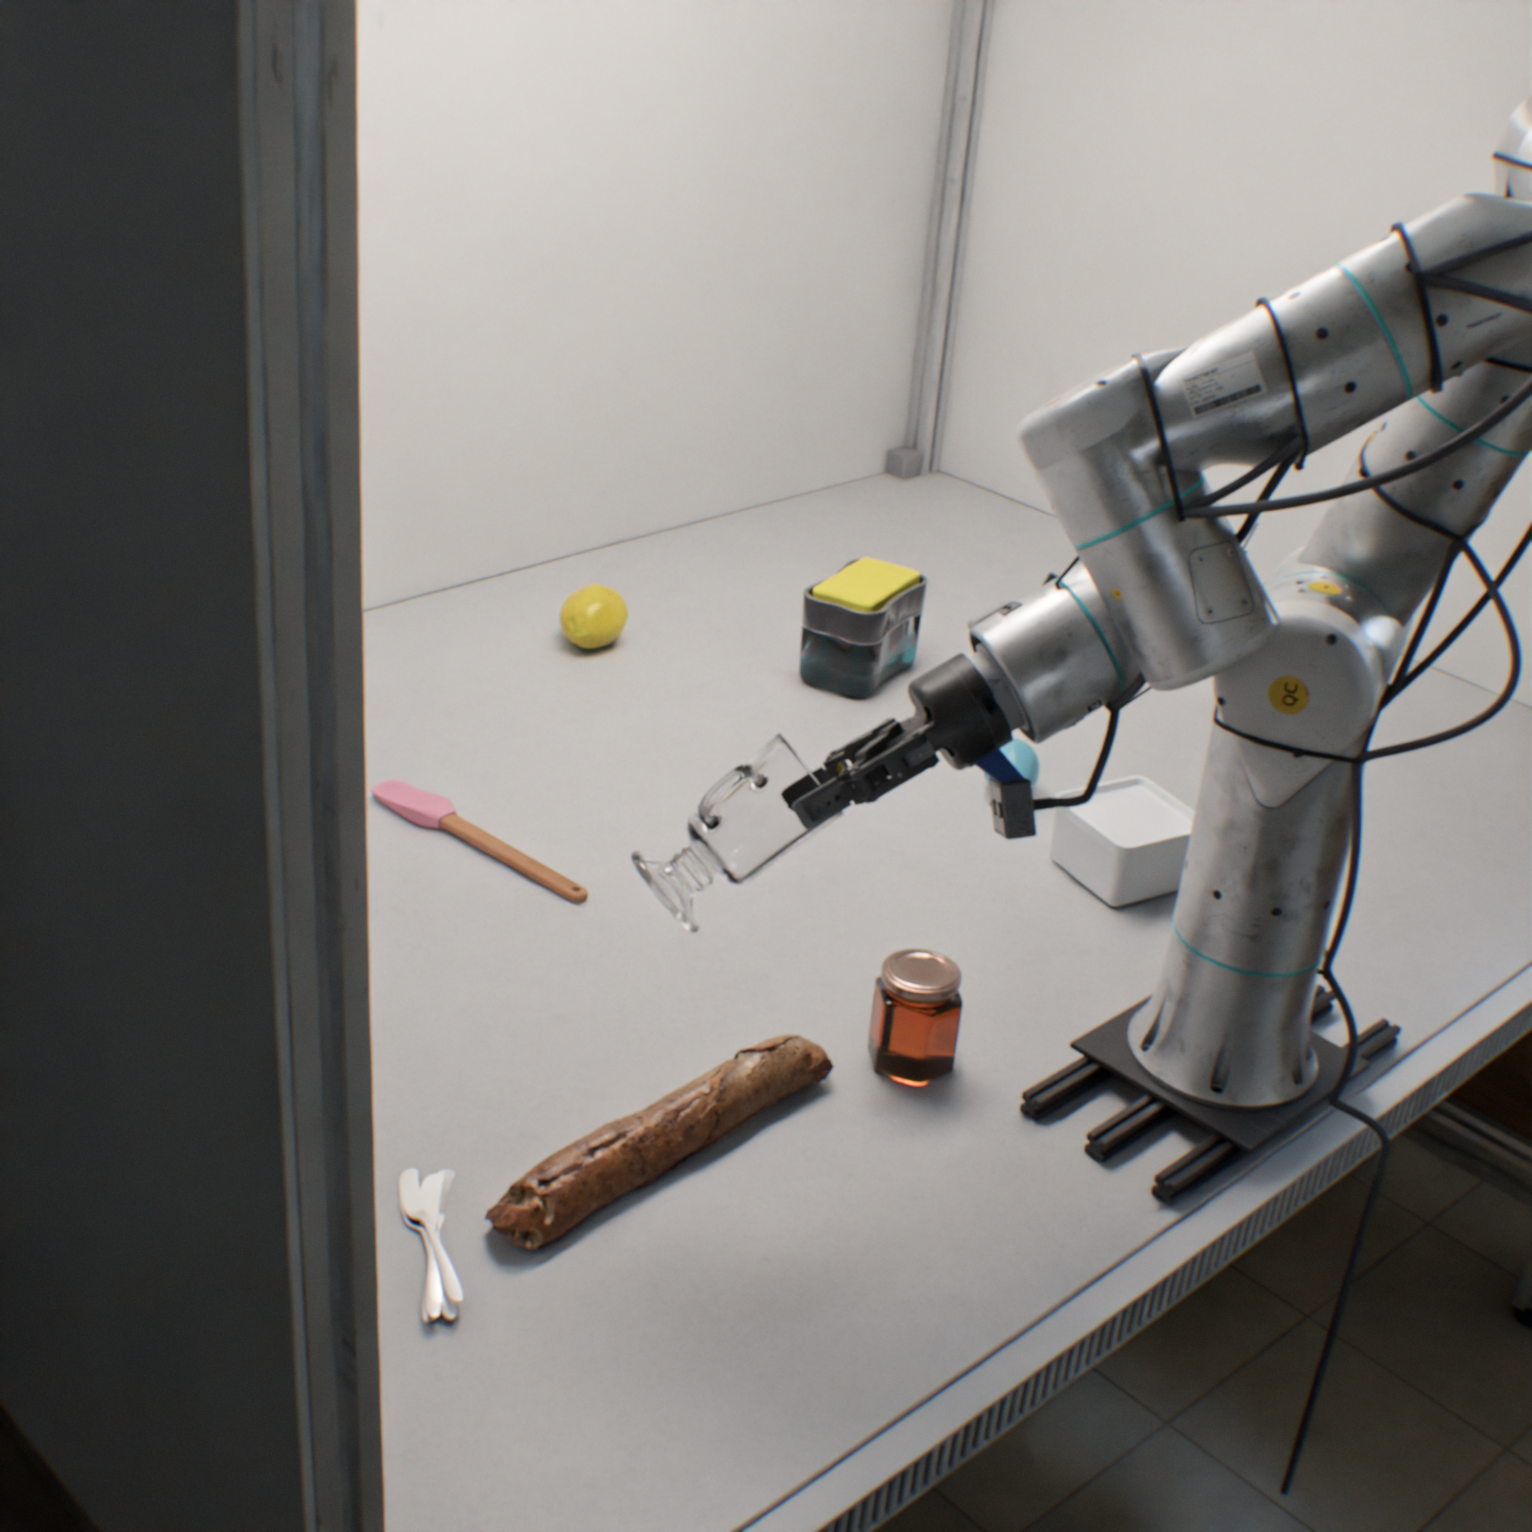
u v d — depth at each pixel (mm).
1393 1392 2475
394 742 2120
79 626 832
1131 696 1422
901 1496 1309
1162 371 1312
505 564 2543
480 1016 1694
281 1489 943
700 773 2108
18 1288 1167
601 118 2368
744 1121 1579
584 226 2416
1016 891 1941
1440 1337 2569
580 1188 1458
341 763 768
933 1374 1361
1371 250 1289
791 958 1808
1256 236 2513
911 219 2818
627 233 2467
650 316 2548
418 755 2098
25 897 970
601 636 2328
